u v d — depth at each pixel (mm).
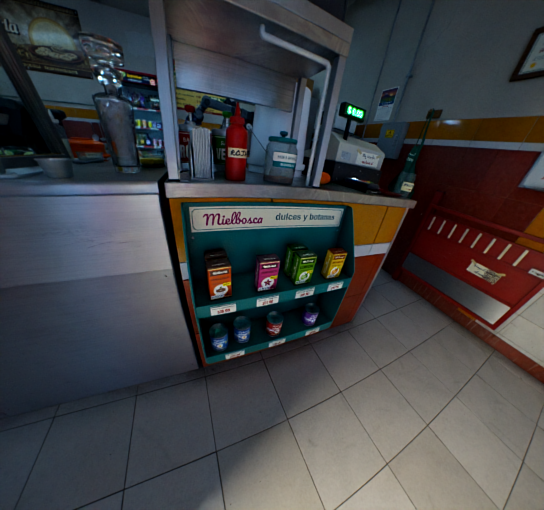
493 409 846
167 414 710
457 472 627
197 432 675
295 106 603
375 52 1741
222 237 559
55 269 393
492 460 661
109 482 511
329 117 476
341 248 678
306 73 519
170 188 414
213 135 639
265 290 595
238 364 959
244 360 984
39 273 382
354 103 2111
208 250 563
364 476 610
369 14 1708
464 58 1146
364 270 1007
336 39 374
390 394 893
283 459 637
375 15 1655
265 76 532
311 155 542
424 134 1445
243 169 504
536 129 918
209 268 466
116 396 727
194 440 651
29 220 326
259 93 553
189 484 544
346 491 572
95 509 457
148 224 436
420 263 1638
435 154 1441
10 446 524
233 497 533
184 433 665
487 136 1123
